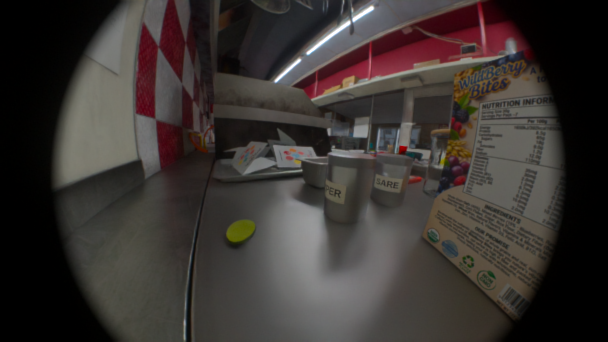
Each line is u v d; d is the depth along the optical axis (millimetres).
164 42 326
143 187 245
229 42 1218
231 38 1171
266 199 251
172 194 232
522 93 53
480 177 92
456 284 85
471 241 93
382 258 126
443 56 1093
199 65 1077
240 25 1057
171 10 302
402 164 223
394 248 139
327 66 2265
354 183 172
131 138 242
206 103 1932
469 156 103
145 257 93
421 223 187
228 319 66
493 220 77
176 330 51
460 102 107
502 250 66
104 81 135
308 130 802
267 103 651
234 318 68
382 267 115
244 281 96
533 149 51
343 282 101
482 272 77
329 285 98
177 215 169
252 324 66
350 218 185
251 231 150
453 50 996
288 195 277
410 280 98
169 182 294
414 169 1183
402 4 838
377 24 1162
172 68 452
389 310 76
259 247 135
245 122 609
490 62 70
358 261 123
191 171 411
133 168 237
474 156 98
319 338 62
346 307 81
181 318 59
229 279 95
